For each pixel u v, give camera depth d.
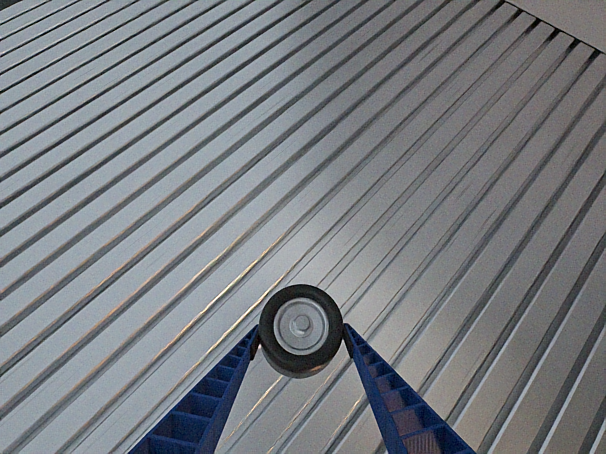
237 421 0.205
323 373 0.217
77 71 0.326
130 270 0.243
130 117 0.305
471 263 0.255
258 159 0.297
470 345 0.226
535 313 0.236
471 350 0.224
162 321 0.229
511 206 0.282
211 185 0.275
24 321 0.227
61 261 0.245
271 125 0.302
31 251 0.248
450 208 0.270
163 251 0.250
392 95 0.320
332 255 0.251
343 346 0.224
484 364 0.229
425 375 0.218
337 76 0.329
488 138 0.301
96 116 0.305
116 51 0.338
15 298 0.234
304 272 0.245
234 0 0.376
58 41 0.345
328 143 0.295
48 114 0.303
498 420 0.214
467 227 0.263
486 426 0.206
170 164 0.283
